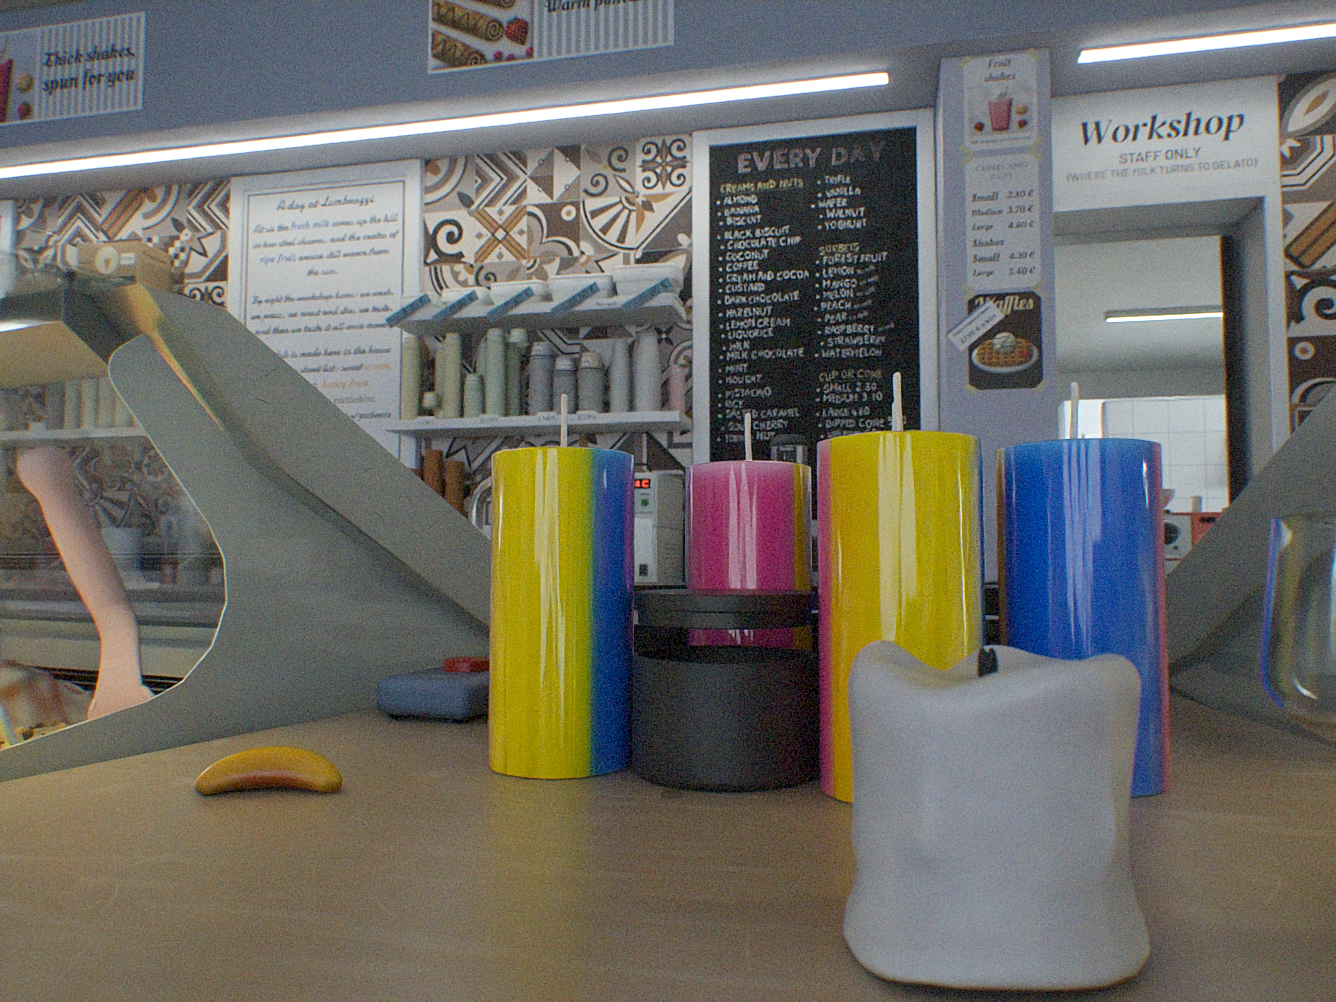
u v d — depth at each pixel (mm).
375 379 3774
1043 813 211
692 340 3510
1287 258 3089
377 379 3772
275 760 399
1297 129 3105
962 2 2921
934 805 217
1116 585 393
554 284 3432
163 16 3566
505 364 3487
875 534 376
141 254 3844
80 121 3621
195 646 1021
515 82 3234
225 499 550
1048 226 2924
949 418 2956
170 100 3537
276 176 3908
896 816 226
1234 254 3380
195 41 3528
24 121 3673
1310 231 3079
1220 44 2890
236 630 555
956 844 215
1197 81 3170
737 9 3077
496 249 3702
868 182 3391
